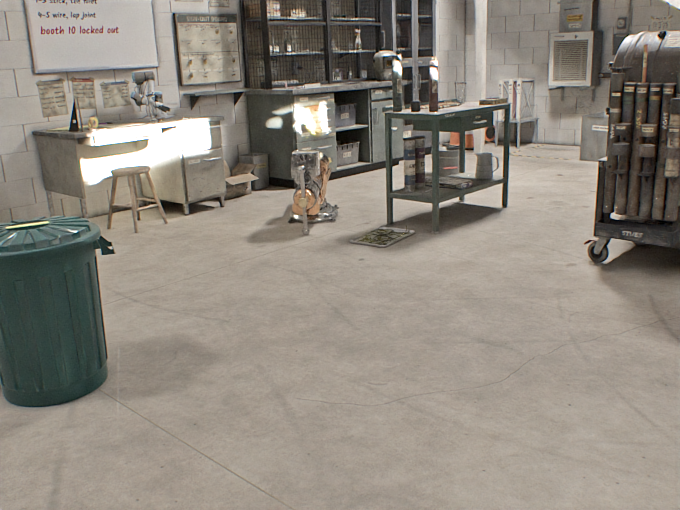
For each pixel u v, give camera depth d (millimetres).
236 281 3660
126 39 5352
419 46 7461
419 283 3496
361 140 6921
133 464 2002
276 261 3994
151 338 2939
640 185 3350
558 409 2204
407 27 7507
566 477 1847
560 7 7741
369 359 2641
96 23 5142
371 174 6820
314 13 6819
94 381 2471
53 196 5147
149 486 1893
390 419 2195
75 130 4640
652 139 3231
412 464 1945
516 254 3919
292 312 3172
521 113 8175
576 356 2580
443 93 8767
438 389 2378
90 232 2390
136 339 2935
